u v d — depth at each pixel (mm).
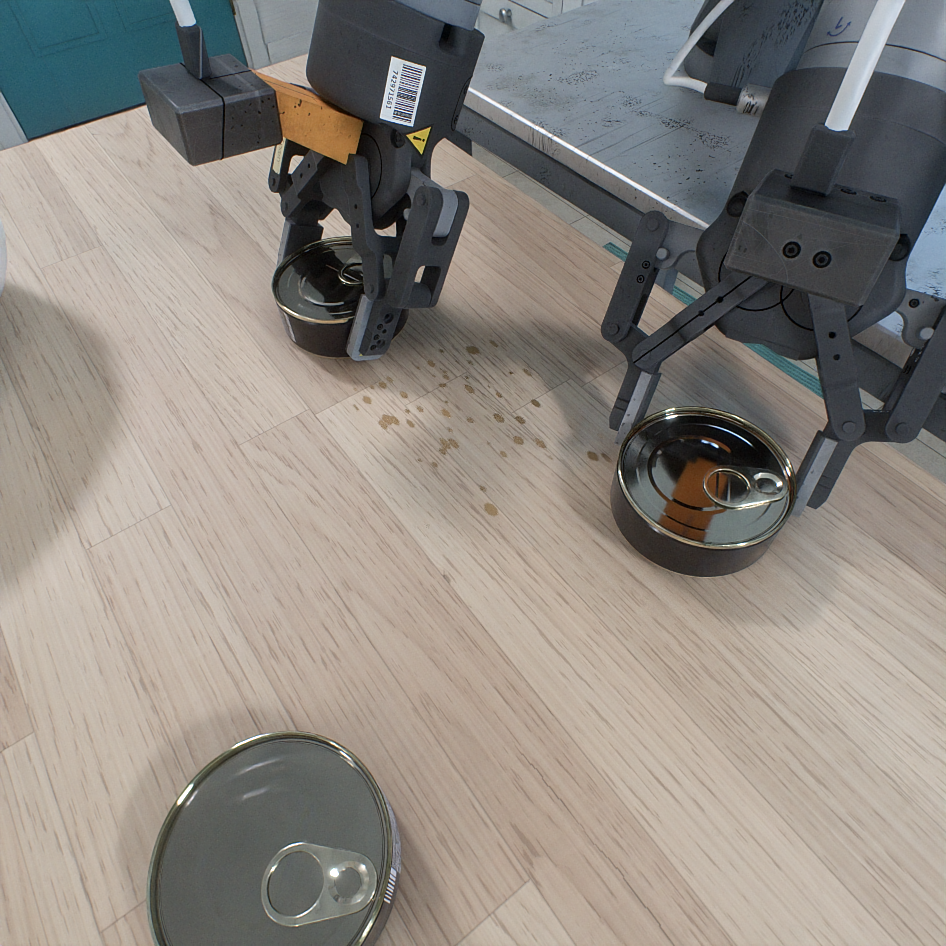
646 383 309
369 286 338
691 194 422
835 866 229
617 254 1893
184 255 446
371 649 280
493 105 503
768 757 251
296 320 366
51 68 2294
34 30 2203
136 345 395
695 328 291
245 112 270
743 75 478
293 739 233
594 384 366
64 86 2348
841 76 239
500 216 463
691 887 227
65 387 376
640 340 311
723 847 234
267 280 428
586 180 468
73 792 250
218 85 269
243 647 282
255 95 269
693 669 271
